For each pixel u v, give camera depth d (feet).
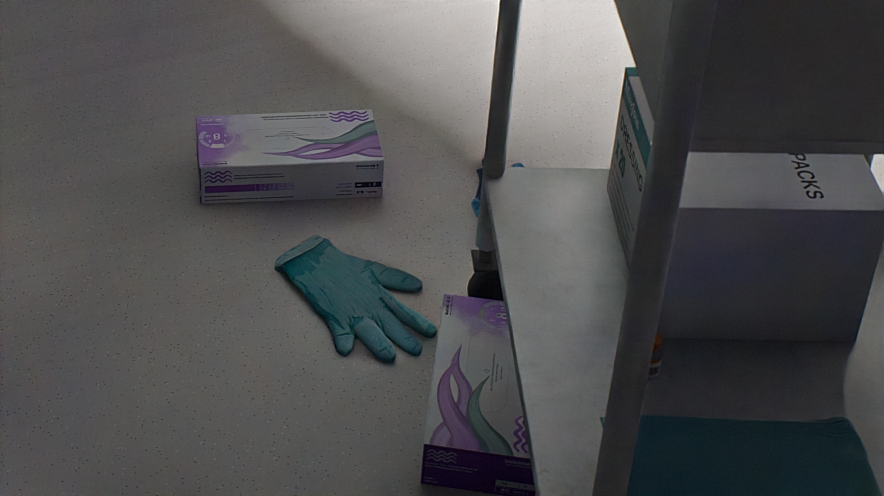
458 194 6.850
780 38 3.071
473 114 7.362
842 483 4.506
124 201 6.838
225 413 5.766
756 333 5.013
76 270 6.454
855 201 4.769
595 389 4.854
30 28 8.064
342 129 6.931
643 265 3.300
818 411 4.764
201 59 7.795
